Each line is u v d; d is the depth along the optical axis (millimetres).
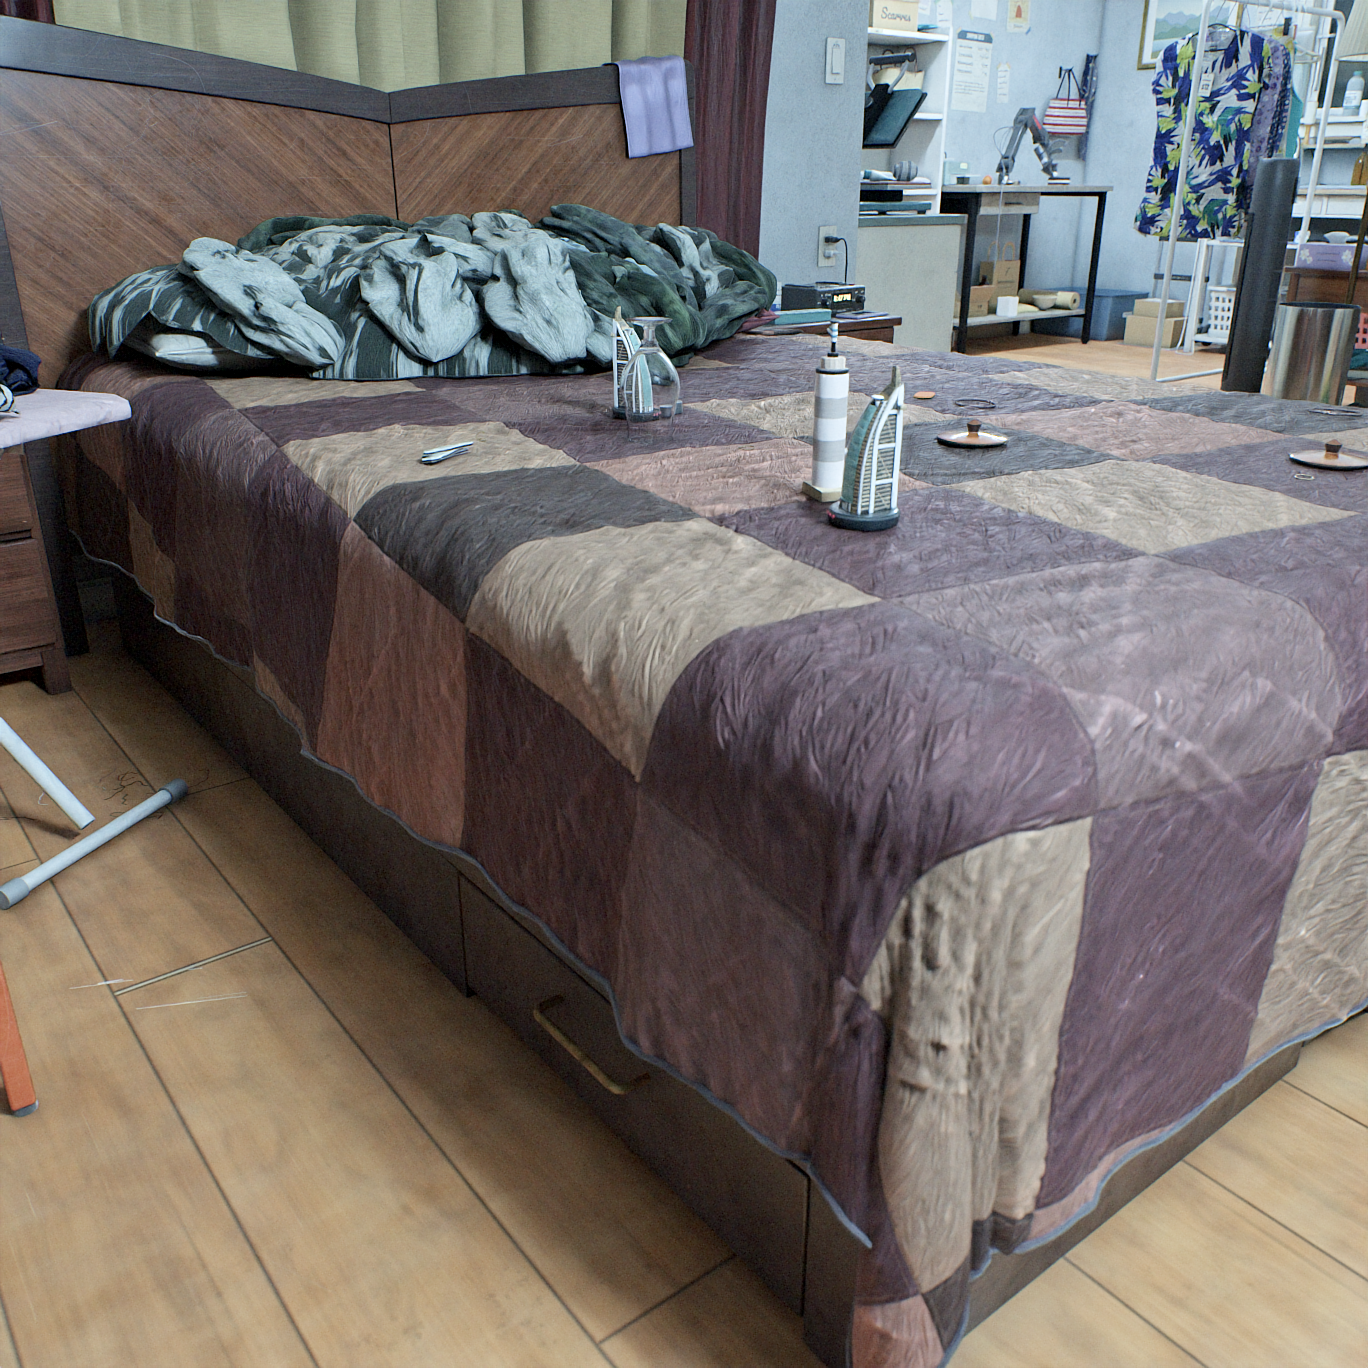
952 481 1372
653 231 2673
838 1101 824
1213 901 930
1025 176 7375
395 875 1550
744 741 845
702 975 908
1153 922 885
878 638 893
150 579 2016
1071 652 866
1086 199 7736
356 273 2120
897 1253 823
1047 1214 883
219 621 1751
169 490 1822
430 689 1219
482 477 1375
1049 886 796
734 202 3337
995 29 6858
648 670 934
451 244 2043
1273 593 1004
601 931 1043
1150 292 7541
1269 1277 1086
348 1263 1098
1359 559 1084
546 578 1072
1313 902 1041
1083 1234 1119
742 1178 1039
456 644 1163
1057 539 1143
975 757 762
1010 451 1504
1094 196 7005
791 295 3356
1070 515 1223
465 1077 1326
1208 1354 1015
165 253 2381
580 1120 1265
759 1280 1082
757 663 873
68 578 2441
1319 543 1124
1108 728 814
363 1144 1233
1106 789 810
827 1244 959
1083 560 1080
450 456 1459
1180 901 903
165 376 2044
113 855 1759
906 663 838
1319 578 1029
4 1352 1014
